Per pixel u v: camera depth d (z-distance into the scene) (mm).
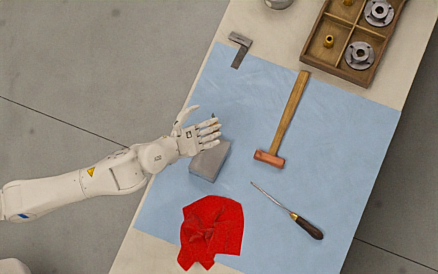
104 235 4044
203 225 3155
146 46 4260
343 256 3127
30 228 4060
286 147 3226
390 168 4089
